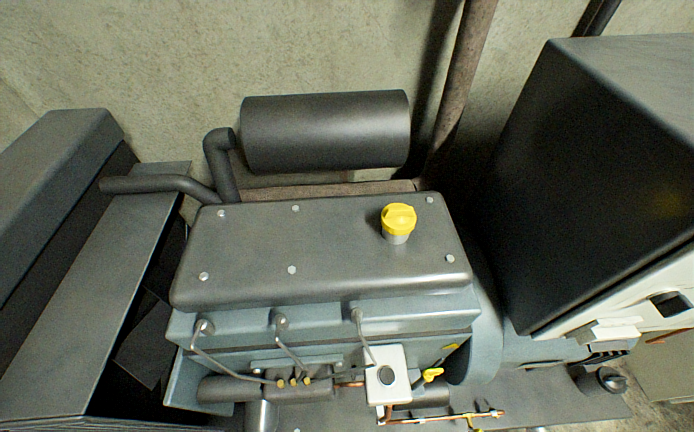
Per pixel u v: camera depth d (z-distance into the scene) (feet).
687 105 0.959
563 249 1.338
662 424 3.262
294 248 1.555
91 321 1.345
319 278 1.439
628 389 3.485
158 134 2.282
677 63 1.163
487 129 2.482
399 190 2.214
